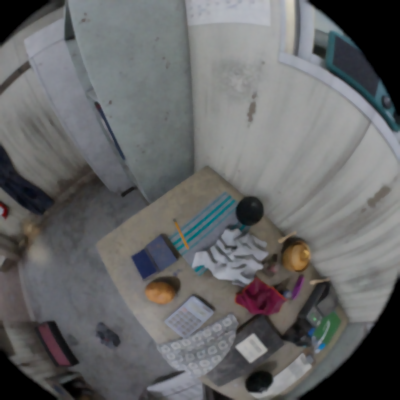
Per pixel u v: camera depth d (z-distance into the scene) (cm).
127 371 53.4
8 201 89.1
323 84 10.6
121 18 12.2
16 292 81.7
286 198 38.1
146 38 20.7
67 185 152.8
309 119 18.9
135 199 152.1
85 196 162.6
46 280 102.8
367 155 8.6
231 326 31.5
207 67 31.0
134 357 65.1
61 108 56.9
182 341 30.4
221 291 39.6
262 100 26.4
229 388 13.8
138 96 34.4
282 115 24.5
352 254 17.2
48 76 35.6
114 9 8.6
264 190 45.6
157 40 22.6
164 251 46.8
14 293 79.2
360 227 14.2
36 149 94.9
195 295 39.9
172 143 57.8
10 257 96.9
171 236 51.7
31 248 125.3
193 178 65.2
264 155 37.3
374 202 9.0
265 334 25.6
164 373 54.6
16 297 76.6
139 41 20.7
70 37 22.8
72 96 56.8
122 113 35.4
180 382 40.0
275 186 40.0
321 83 10.9
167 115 46.0
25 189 101.6
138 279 44.1
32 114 69.5
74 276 108.8
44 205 134.3
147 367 58.7
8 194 83.7
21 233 123.3
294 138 25.4
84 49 14.9
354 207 15.7
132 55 23.3
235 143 44.8
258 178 45.1
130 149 46.7
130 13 11.7
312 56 10.4
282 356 18.1
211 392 18.3
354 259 16.3
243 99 30.8
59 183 141.9
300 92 16.7
